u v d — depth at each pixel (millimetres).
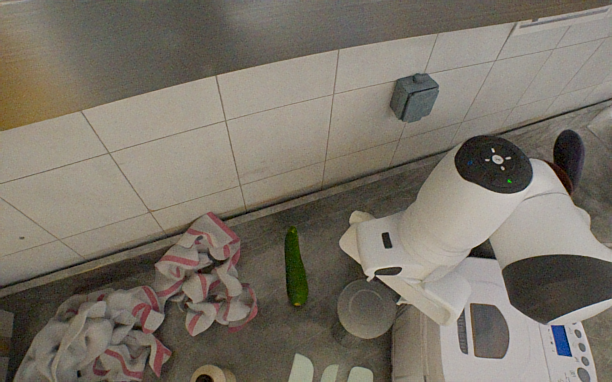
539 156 1069
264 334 745
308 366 704
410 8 99
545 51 744
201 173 655
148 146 547
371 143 793
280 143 672
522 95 877
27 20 64
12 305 705
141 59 81
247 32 87
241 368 702
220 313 724
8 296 670
